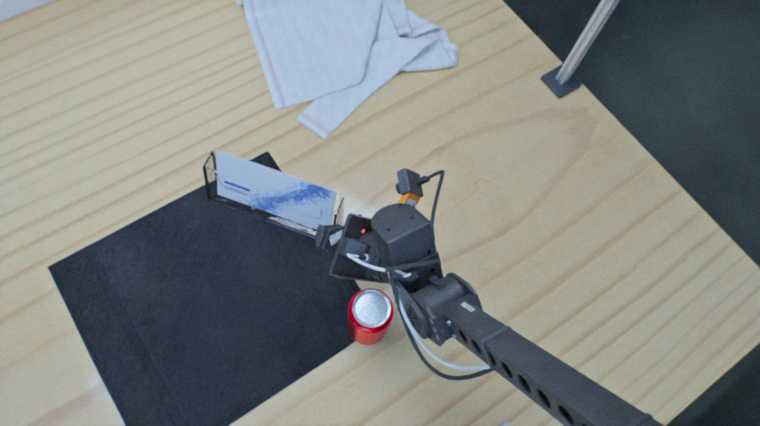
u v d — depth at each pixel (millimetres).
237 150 977
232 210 926
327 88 1033
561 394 413
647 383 859
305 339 847
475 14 1143
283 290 876
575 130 1042
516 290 906
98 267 871
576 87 1072
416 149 1002
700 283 933
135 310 848
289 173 965
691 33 2330
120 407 791
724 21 2370
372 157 989
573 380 422
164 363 820
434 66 1065
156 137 976
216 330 844
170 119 993
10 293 850
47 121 975
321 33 1090
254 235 910
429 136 1015
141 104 1002
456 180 982
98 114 987
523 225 955
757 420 1700
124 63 1035
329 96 1031
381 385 831
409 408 820
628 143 1038
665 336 891
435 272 672
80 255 877
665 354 879
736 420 1695
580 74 2201
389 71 1057
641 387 856
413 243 635
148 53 1048
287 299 871
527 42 1122
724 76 2246
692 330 898
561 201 979
